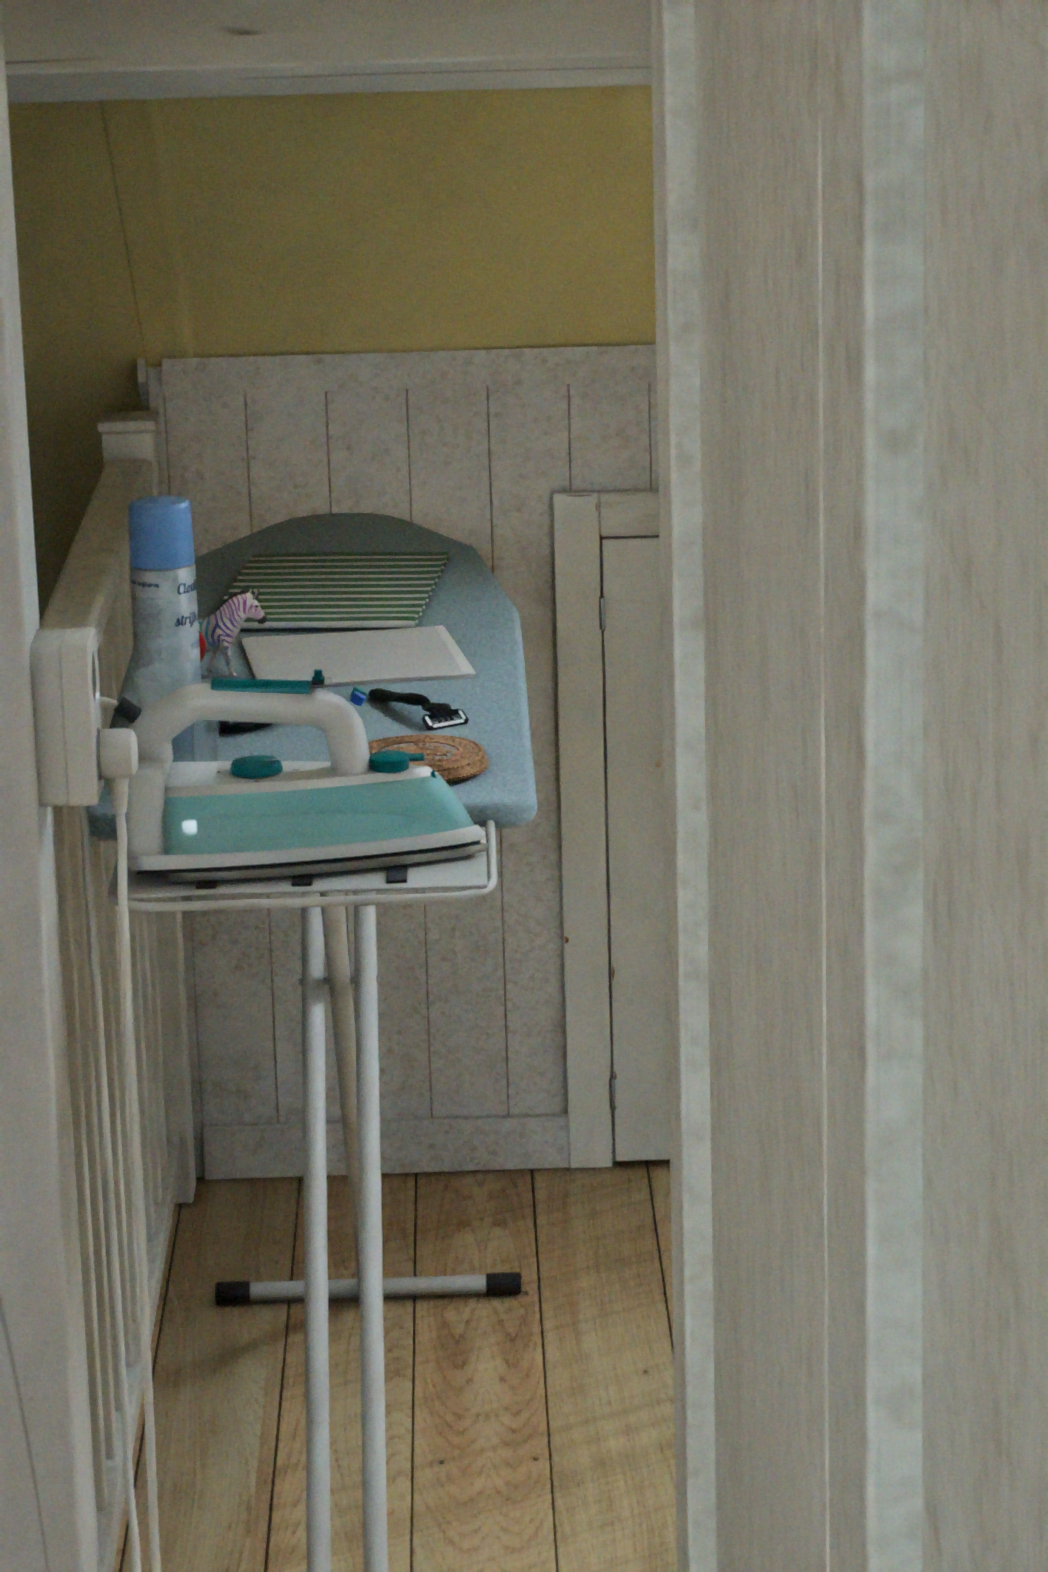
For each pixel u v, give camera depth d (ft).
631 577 15.559
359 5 12.939
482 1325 14.732
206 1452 13.748
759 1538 3.021
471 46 12.876
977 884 1.595
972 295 1.554
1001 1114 1.543
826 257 1.878
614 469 15.487
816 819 2.027
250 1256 15.431
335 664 12.277
